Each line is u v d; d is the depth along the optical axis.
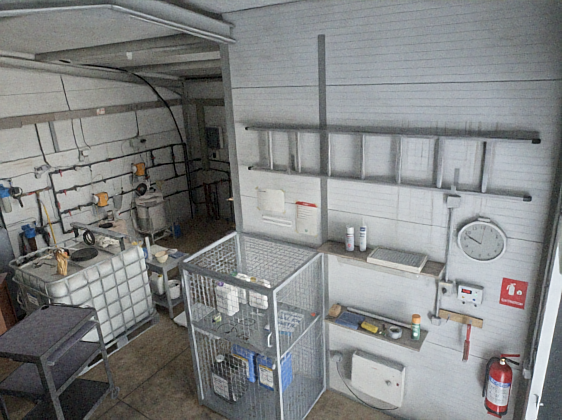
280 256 3.697
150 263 5.002
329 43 2.881
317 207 3.360
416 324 2.975
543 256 2.509
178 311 5.353
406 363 3.316
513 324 2.737
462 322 2.919
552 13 2.144
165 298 5.311
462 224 2.733
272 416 3.564
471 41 2.388
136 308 4.822
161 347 4.650
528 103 2.320
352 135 2.992
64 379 3.291
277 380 3.065
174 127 8.231
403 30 2.580
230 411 3.640
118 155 7.127
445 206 2.761
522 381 2.817
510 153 2.446
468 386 3.063
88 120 6.650
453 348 3.039
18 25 4.009
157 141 7.815
